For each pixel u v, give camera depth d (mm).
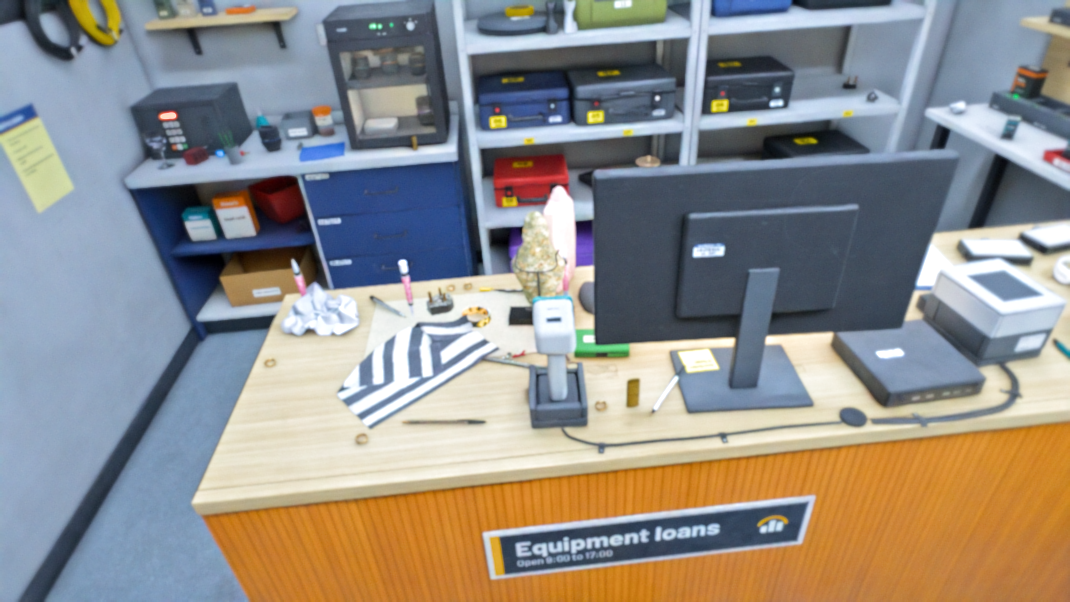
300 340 1324
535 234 1203
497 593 1203
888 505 1158
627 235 951
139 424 2402
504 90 2486
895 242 967
